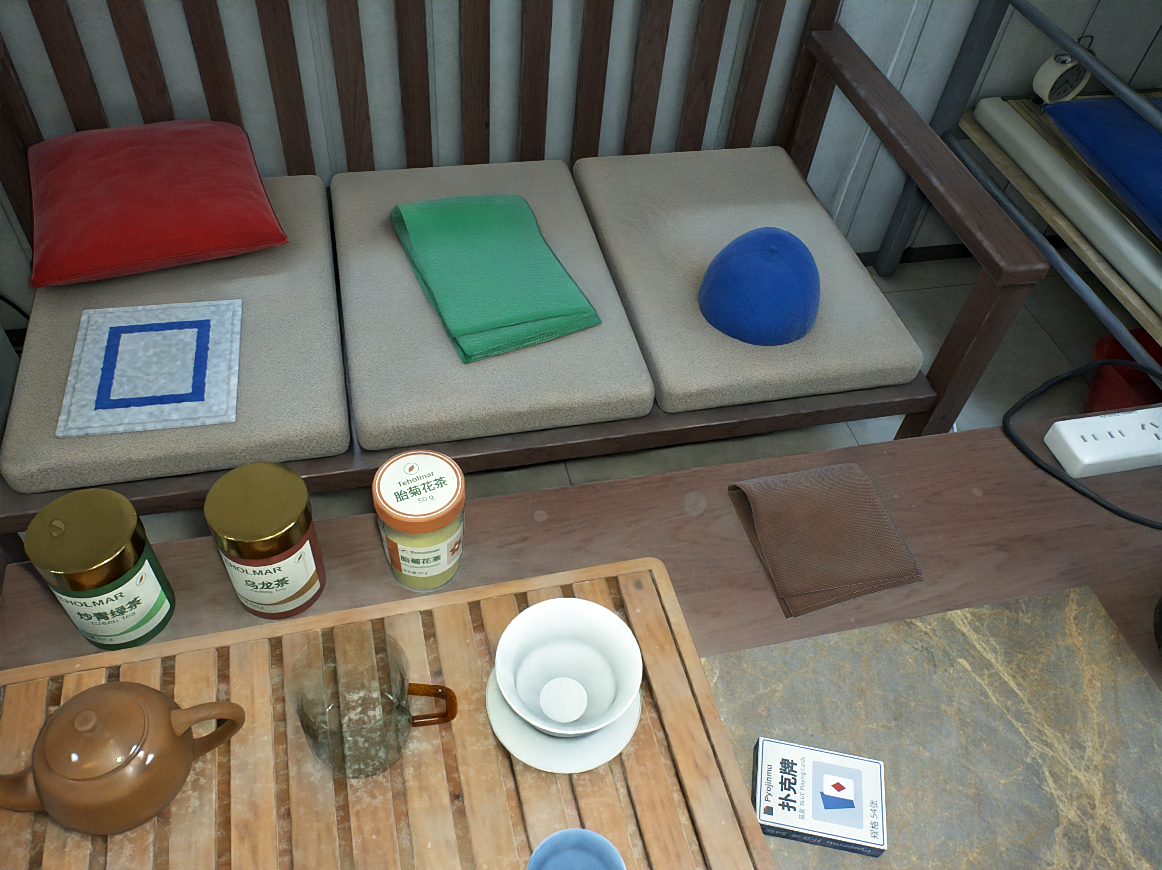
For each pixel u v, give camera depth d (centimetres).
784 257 139.3
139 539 66.4
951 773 70.4
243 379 127.7
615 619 63.0
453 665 67.0
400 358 132.9
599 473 174.5
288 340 133.5
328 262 146.8
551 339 138.1
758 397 139.9
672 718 65.6
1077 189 166.7
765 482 84.9
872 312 148.5
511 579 78.6
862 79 157.4
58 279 131.4
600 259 152.2
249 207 140.4
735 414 140.6
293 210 153.8
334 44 149.8
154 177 139.8
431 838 59.0
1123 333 153.6
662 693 66.8
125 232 133.8
